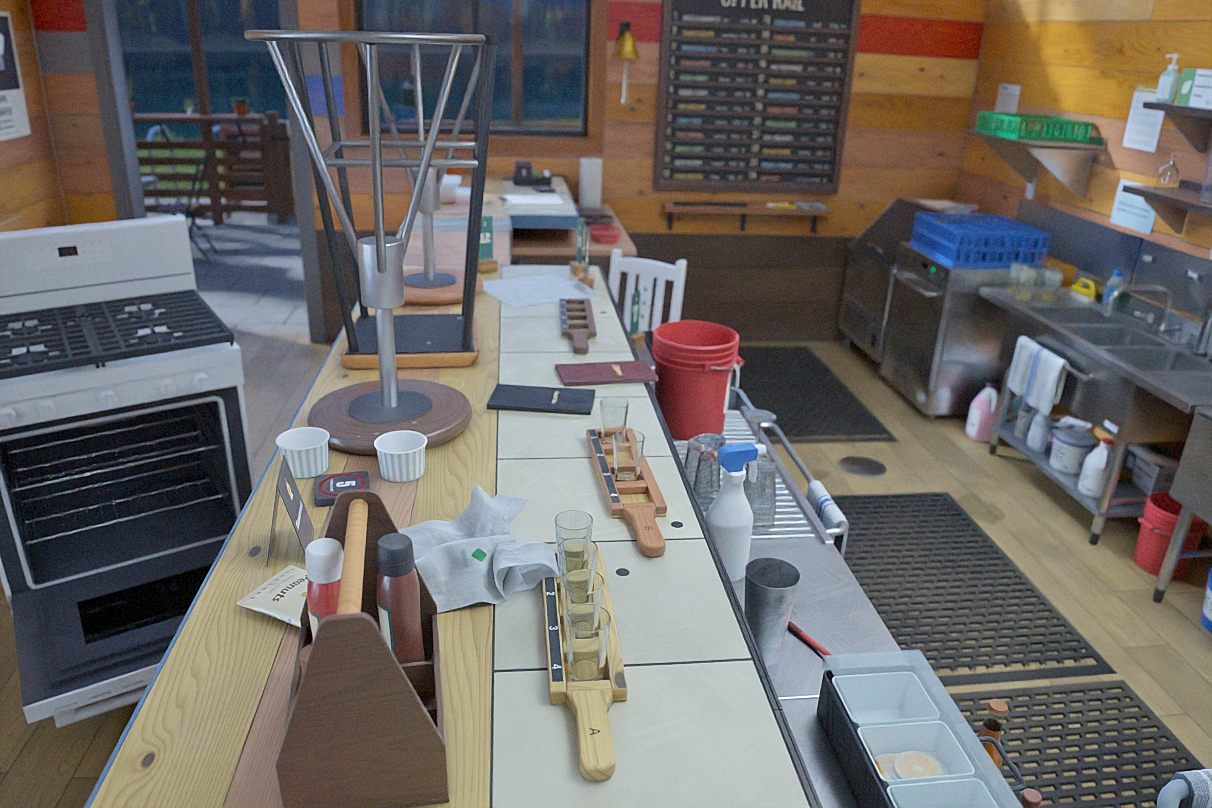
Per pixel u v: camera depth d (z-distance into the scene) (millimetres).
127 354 2392
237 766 935
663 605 1241
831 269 5521
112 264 2807
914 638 2823
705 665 1123
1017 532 3497
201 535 2763
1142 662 2744
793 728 1333
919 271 4485
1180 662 2746
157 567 2542
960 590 3085
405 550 982
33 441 2772
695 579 1304
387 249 1611
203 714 1002
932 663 2707
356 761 853
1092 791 2229
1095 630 2900
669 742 995
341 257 5130
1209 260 3382
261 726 989
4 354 2352
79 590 2416
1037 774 2285
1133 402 3136
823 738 1315
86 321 2647
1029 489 3852
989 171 5011
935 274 4313
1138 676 2680
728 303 5523
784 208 5188
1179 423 3199
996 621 2925
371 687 821
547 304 2613
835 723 1277
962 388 4429
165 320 2646
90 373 2328
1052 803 2204
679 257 5366
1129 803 2197
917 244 4587
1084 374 3399
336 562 970
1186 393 2934
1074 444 3594
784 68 4956
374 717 836
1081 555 3346
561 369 2073
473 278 2017
